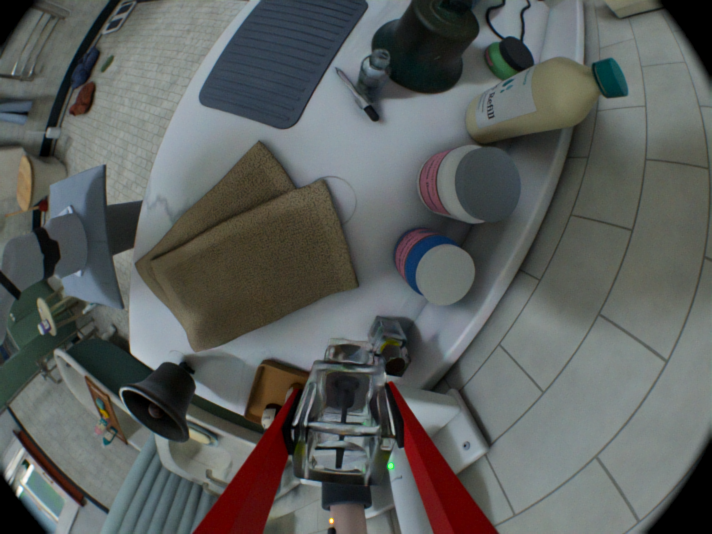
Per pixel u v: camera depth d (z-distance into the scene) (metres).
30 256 0.163
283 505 0.391
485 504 0.098
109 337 1.149
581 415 0.083
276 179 0.260
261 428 0.491
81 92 0.616
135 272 0.283
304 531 0.252
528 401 0.134
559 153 0.172
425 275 0.212
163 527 0.295
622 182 0.103
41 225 0.912
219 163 0.253
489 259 0.235
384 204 0.280
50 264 0.223
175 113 0.225
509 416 0.142
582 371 0.102
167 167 0.246
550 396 0.118
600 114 0.125
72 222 0.293
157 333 0.316
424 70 0.205
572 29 0.120
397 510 0.108
